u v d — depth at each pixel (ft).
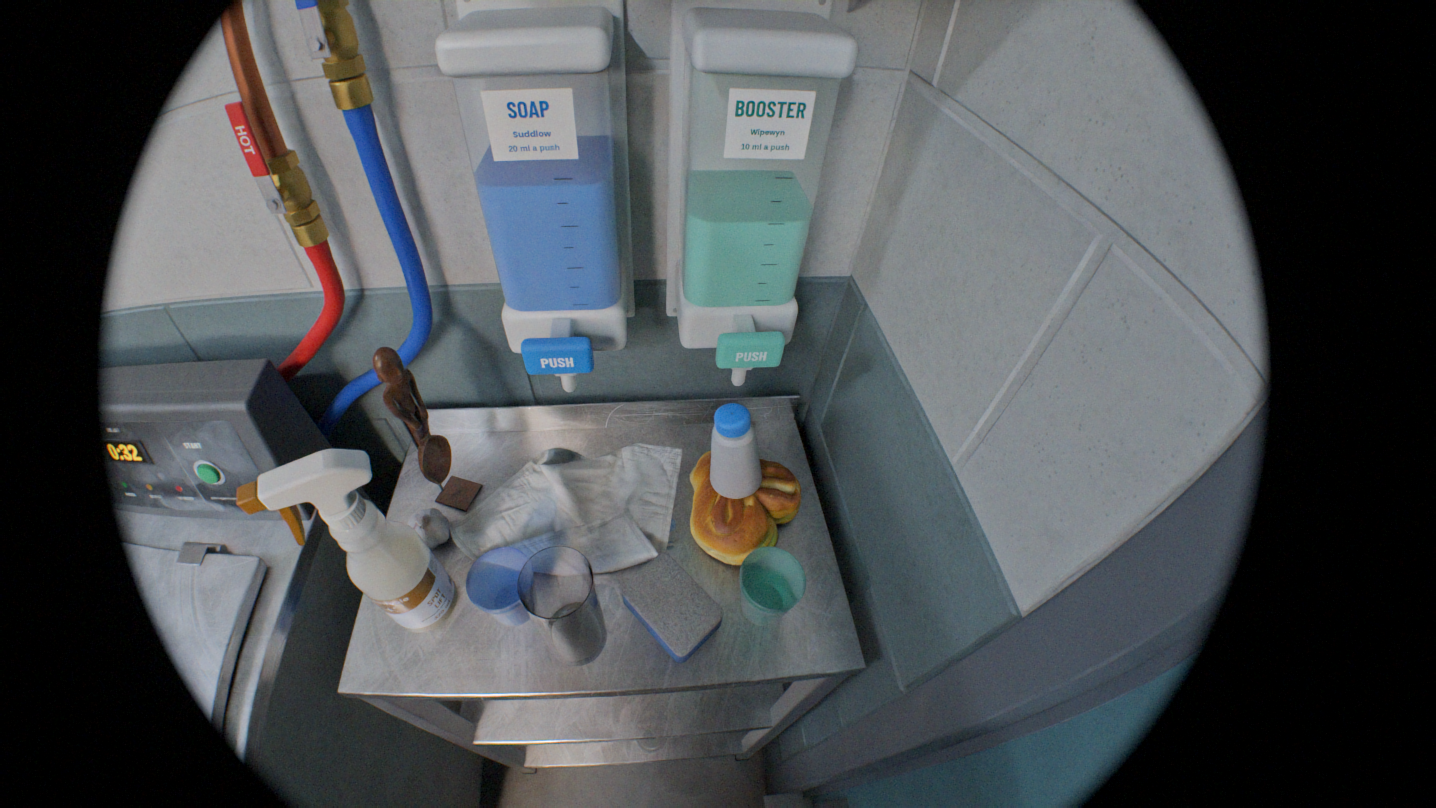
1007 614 1.105
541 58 1.028
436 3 1.206
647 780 3.641
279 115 1.346
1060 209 0.925
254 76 1.152
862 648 1.931
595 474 2.097
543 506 2.041
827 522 2.319
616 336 1.607
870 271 1.801
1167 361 0.712
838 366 2.134
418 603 1.530
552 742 2.454
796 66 1.082
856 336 1.941
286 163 1.321
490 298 1.906
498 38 0.994
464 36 0.988
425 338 1.842
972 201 1.205
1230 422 0.596
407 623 1.589
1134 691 1.016
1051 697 1.023
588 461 2.108
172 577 1.581
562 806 3.481
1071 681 0.878
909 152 1.485
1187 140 0.626
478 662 1.619
